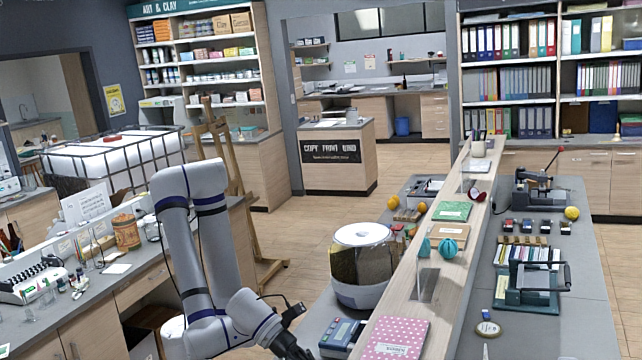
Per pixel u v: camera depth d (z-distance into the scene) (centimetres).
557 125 475.9
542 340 184.5
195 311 154.1
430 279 164.9
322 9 562.8
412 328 138.2
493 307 206.6
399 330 138.0
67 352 243.1
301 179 642.2
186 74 636.1
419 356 127.5
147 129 655.5
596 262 233.6
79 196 327.9
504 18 473.3
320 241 507.8
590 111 484.0
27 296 255.0
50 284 253.0
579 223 275.4
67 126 998.4
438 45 836.9
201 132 401.9
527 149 476.9
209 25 594.4
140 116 643.9
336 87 928.4
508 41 475.4
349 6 550.3
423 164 725.5
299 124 647.5
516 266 226.6
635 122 455.4
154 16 613.4
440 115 811.0
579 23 448.5
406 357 126.8
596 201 467.7
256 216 596.5
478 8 469.6
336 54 909.0
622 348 307.1
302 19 913.2
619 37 462.0
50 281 267.3
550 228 273.4
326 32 903.5
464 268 169.3
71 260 303.2
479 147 290.1
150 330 311.5
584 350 176.8
